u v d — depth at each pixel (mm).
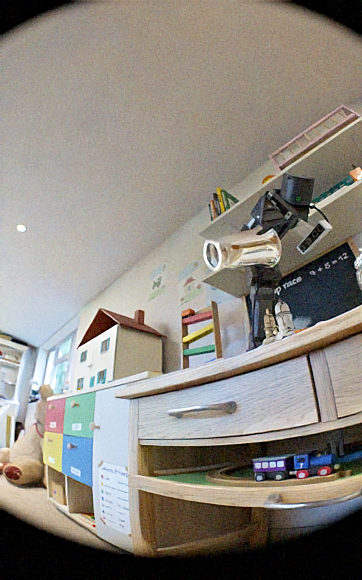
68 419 1039
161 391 542
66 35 806
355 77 967
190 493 318
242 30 844
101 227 1986
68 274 2467
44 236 2034
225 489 285
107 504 582
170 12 756
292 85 1102
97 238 2082
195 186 1706
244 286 1176
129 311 2065
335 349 320
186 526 485
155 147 1463
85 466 774
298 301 997
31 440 1640
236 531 473
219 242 434
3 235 1991
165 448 642
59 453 979
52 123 1268
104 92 1151
